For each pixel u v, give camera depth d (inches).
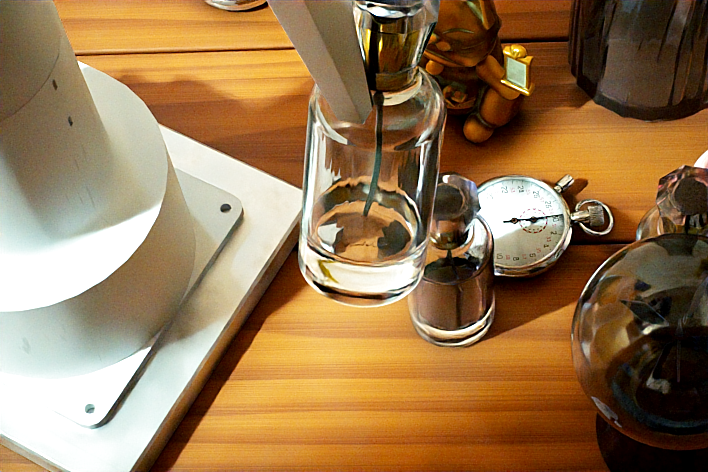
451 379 28.42
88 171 25.23
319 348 28.89
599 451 27.57
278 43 32.27
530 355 28.54
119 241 26.02
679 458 25.60
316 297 29.40
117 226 26.16
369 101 17.15
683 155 30.33
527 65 28.90
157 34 32.59
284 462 27.87
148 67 32.20
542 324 28.82
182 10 32.84
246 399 28.50
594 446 27.62
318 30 15.60
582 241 29.63
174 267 27.69
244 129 31.31
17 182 23.97
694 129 30.59
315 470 27.76
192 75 32.03
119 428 27.61
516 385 28.27
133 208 26.31
